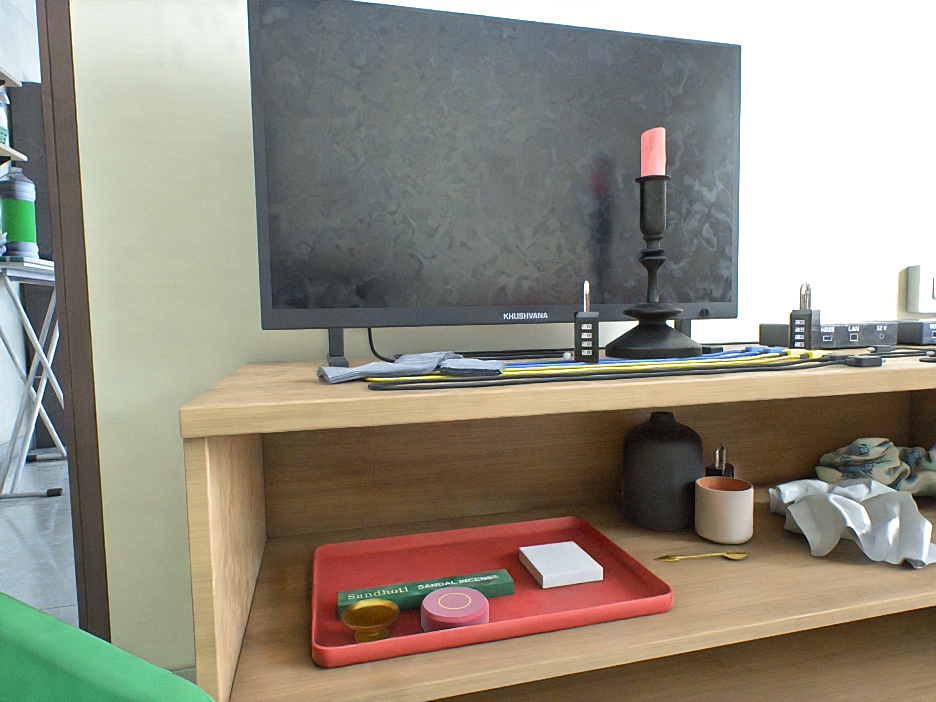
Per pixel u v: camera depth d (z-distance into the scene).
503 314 0.854
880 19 1.172
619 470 1.058
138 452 0.880
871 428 1.200
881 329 0.937
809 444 1.162
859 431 1.192
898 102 1.197
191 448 0.472
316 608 0.674
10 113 2.759
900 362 0.706
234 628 0.576
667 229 0.912
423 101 0.804
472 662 0.578
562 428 1.024
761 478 1.138
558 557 0.771
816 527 0.835
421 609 0.634
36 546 1.617
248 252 0.901
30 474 2.368
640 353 0.775
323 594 0.717
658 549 0.840
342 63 0.774
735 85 0.927
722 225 0.937
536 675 0.575
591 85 0.865
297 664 0.579
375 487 0.947
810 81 1.139
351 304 0.797
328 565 0.799
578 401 0.545
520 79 0.837
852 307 1.201
